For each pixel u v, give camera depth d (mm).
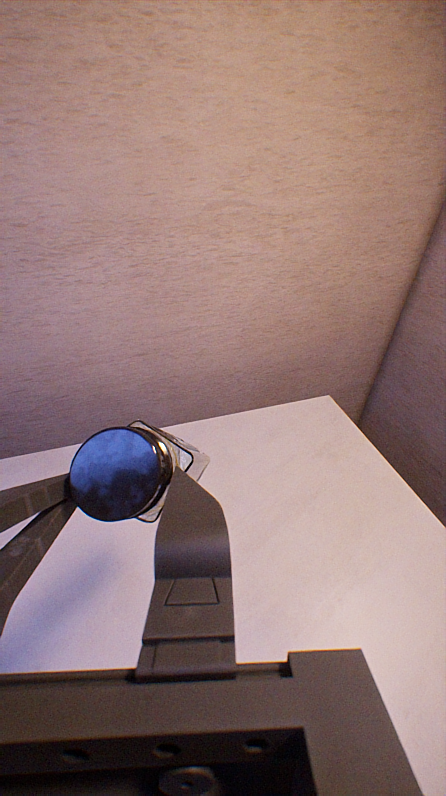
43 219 554
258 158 578
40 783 51
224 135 542
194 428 732
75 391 821
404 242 780
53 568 473
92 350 753
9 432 854
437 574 436
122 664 372
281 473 603
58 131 484
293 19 470
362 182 656
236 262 700
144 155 531
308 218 677
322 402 790
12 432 857
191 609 57
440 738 309
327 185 642
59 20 414
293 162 597
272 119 544
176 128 519
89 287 653
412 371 940
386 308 914
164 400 927
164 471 122
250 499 557
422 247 804
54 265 608
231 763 53
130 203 572
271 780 51
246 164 579
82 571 467
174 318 754
